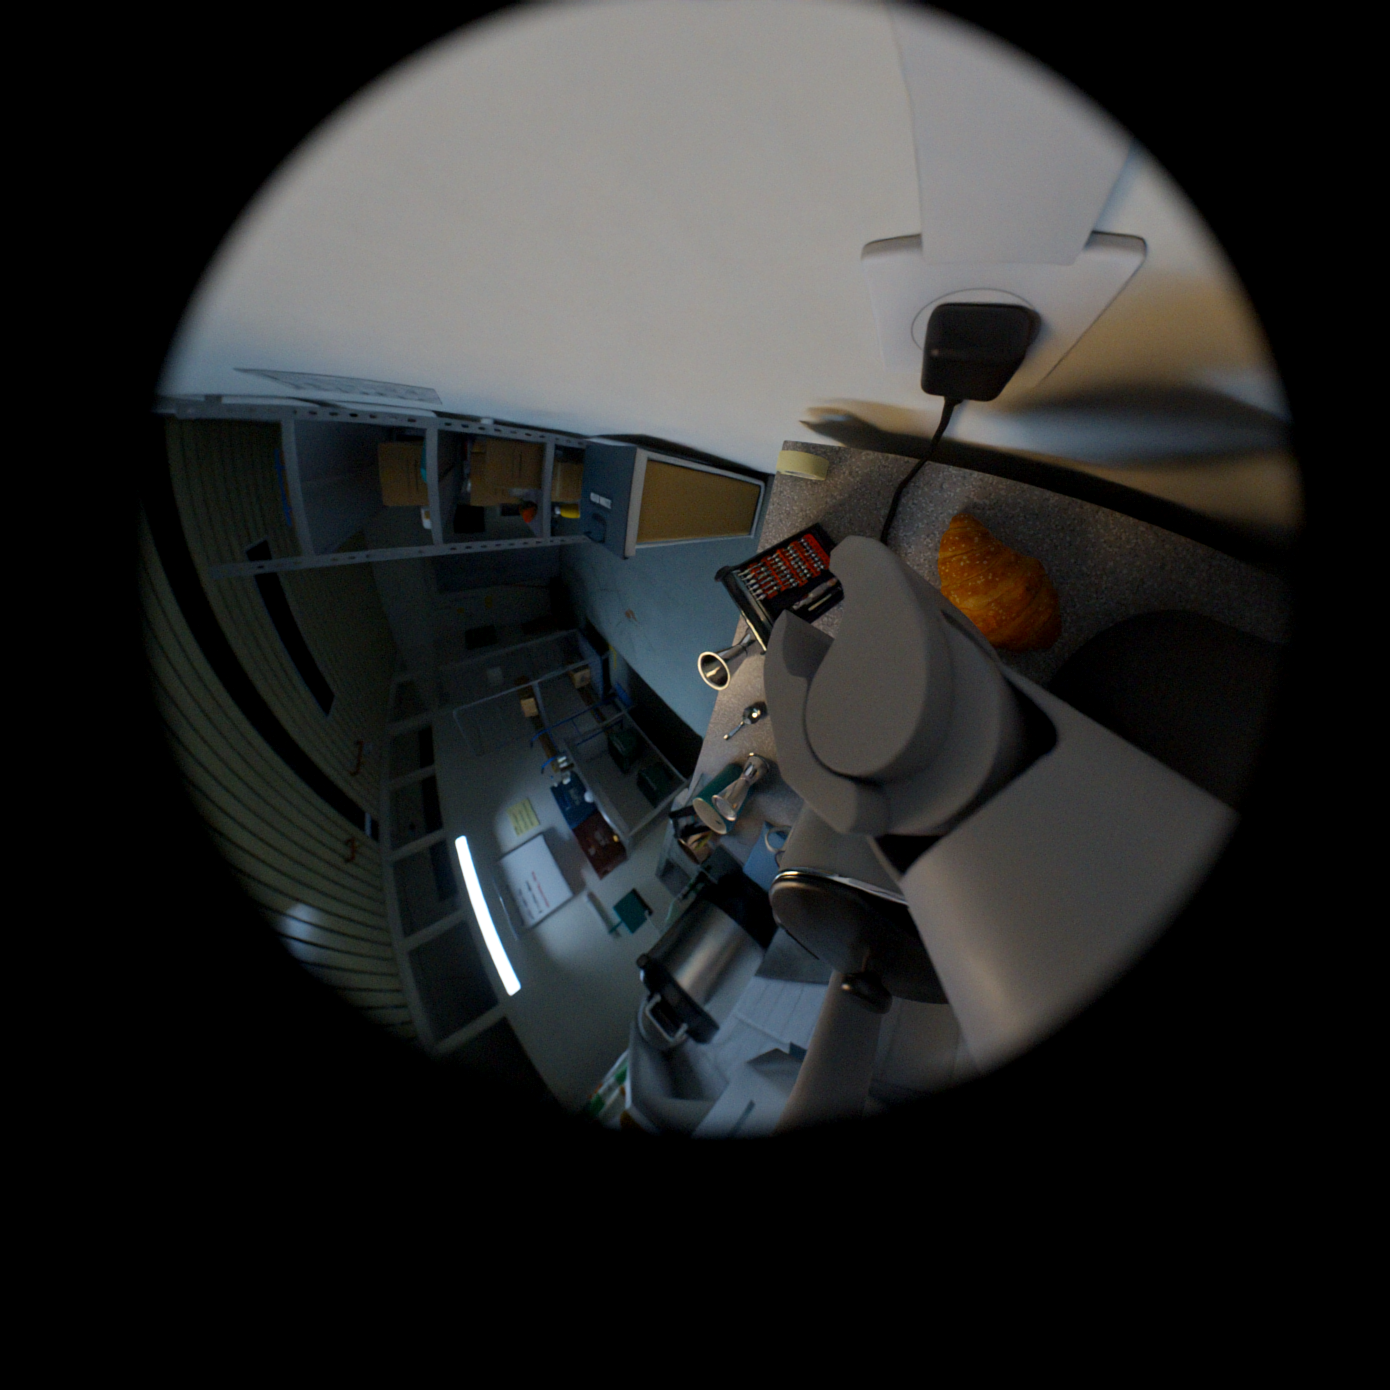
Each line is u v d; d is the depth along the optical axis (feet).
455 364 0.638
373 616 6.151
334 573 4.097
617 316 0.412
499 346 0.534
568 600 12.083
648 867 4.487
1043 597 0.390
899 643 0.188
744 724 1.222
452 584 8.558
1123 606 0.315
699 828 1.265
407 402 1.232
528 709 7.107
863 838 0.275
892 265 0.173
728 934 1.025
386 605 7.226
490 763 5.702
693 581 5.614
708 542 5.200
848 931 0.180
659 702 7.280
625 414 1.414
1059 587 0.431
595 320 0.428
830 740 0.189
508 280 0.278
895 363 0.349
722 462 3.817
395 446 2.008
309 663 2.548
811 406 0.749
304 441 0.932
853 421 0.773
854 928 0.177
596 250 0.237
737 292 0.312
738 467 4.171
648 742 6.768
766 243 0.210
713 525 3.548
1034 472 0.557
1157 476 0.219
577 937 2.603
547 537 2.941
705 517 3.352
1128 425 0.189
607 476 2.494
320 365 0.408
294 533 2.577
